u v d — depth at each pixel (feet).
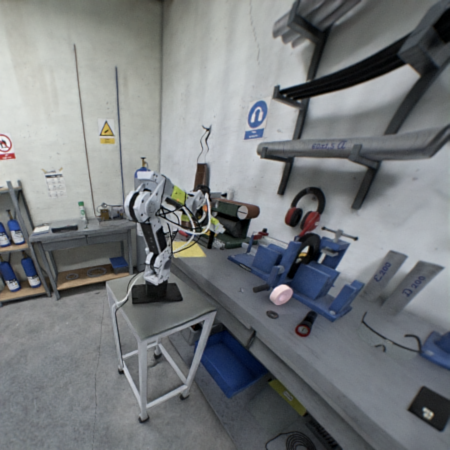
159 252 1.983
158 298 2.307
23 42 3.681
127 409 3.605
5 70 3.897
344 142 1.539
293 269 1.975
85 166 6.074
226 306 2.157
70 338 5.257
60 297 7.006
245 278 2.352
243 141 3.349
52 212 6.539
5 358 4.618
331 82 1.521
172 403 3.691
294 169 2.627
